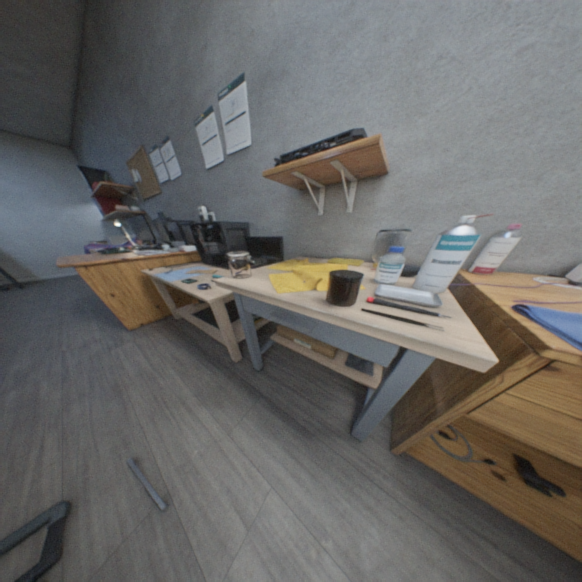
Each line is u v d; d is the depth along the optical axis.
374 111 0.503
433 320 0.260
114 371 0.846
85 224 2.869
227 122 0.803
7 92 1.548
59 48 1.195
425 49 0.403
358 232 0.698
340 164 0.455
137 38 0.872
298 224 0.849
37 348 1.033
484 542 0.366
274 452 0.523
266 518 0.403
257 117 0.711
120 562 0.352
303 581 0.329
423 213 0.550
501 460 0.452
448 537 0.373
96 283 0.987
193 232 1.078
